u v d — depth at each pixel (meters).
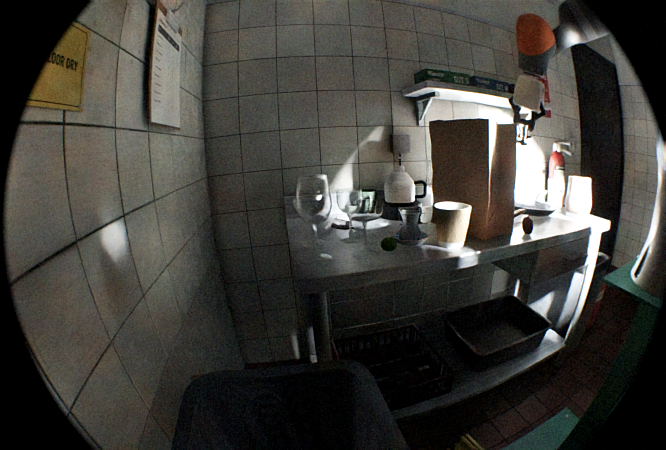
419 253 0.749
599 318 1.456
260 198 1.168
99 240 0.330
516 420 0.937
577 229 0.824
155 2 0.436
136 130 0.470
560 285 1.264
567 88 1.360
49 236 0.212
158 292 0.529
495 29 1.177
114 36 0.313
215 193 1.124
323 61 1.080
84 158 0.292
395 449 0.329
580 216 0.928
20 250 0.157
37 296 0.175
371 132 1.194
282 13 0.989
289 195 1.189
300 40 1.038
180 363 0.556
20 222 0.160
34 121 0.172
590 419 0.523
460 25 1.140
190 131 0.866
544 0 1.177
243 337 1.300
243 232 1.186
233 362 1.097
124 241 0.411
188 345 0.639
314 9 1.009
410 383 1.053
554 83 1.329
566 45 0.573
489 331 1.337
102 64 0.299
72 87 0.233
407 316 1.457
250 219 1.179
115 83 0.355
